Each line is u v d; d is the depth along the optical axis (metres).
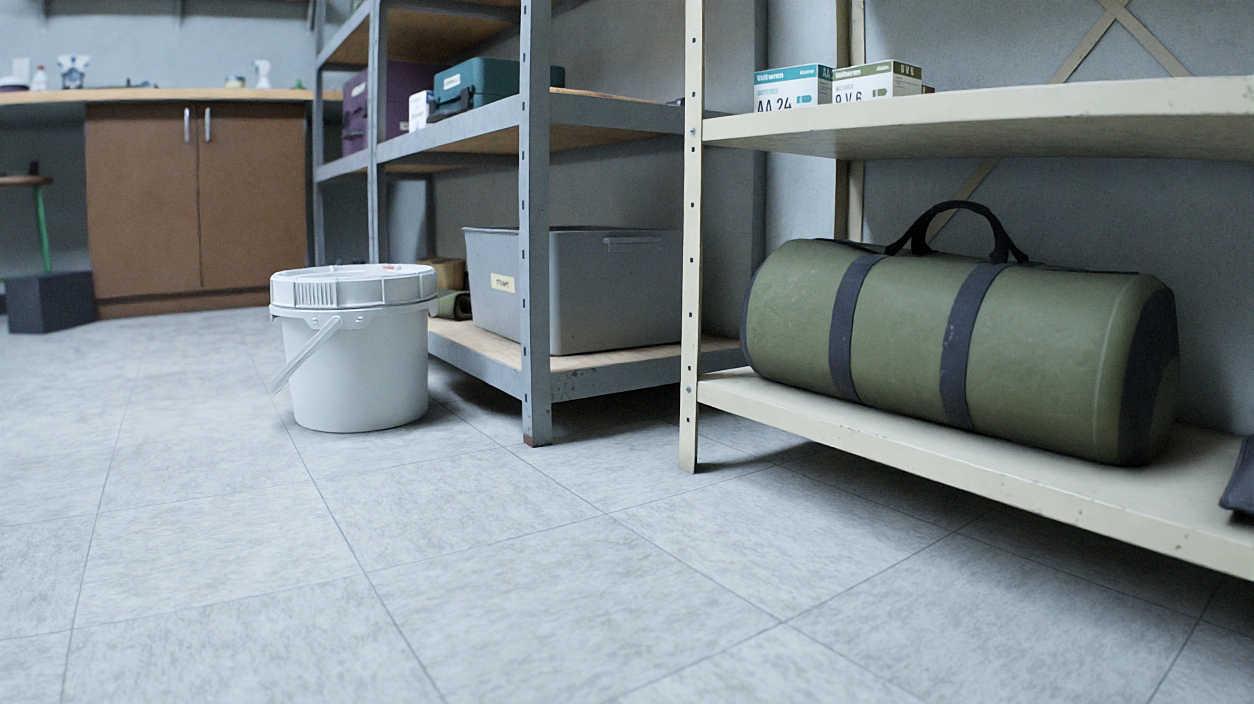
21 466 0.883
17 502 0.759
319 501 0.866
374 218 1.801
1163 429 0.635
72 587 0.586
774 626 0.614
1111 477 0.586
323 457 1.030
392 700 0.494
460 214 2.616
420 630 0.595
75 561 0.638
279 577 0.666
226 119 2.506
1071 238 0.855
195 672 0.494
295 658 0.534
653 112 1.149
